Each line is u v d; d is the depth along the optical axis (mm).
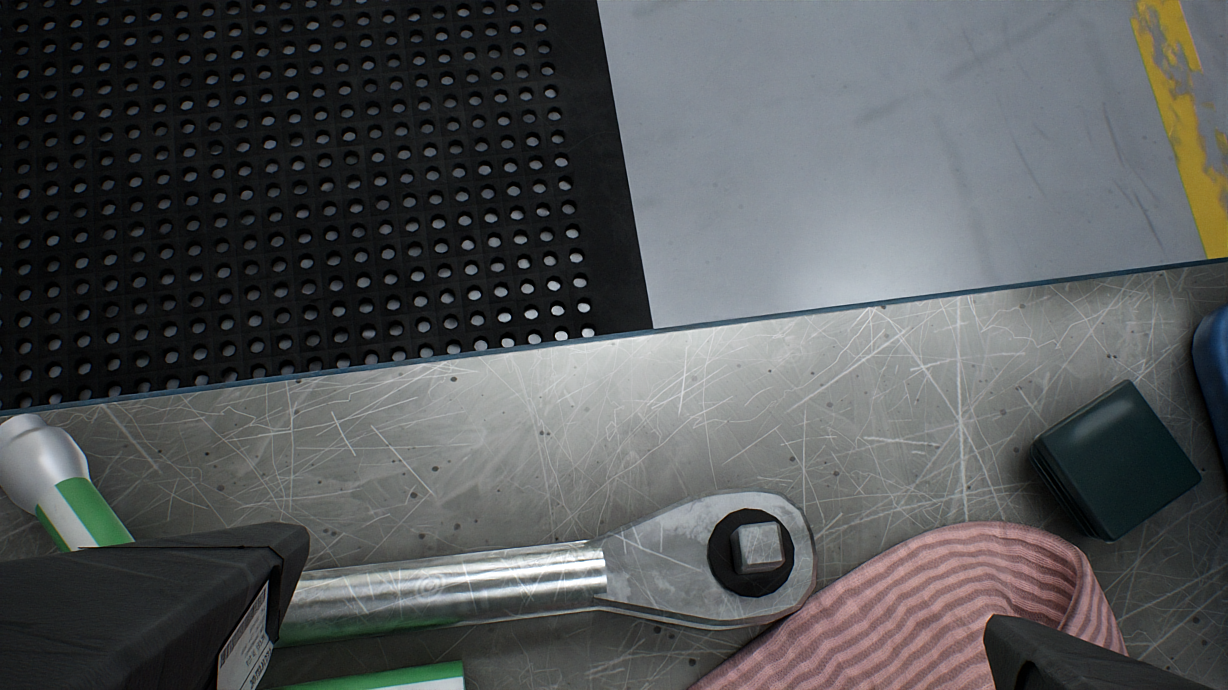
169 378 1293
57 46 1397
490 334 1336
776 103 1471
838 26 1514
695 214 1414
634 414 400
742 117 1461
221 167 1373
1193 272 436
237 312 1318
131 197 1347
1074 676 97
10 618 75
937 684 358
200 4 1431
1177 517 406
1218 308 418
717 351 410
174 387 1295
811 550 371
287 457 385
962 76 1507
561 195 1397
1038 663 103
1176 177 1489
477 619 358
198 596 86
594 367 404
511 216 1382
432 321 1334
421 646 371
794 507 374
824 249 1415
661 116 1451
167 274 1333
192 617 83
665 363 407
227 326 1321
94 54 1399
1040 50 1530
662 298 1378
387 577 355
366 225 1362
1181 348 426
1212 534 405
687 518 370
